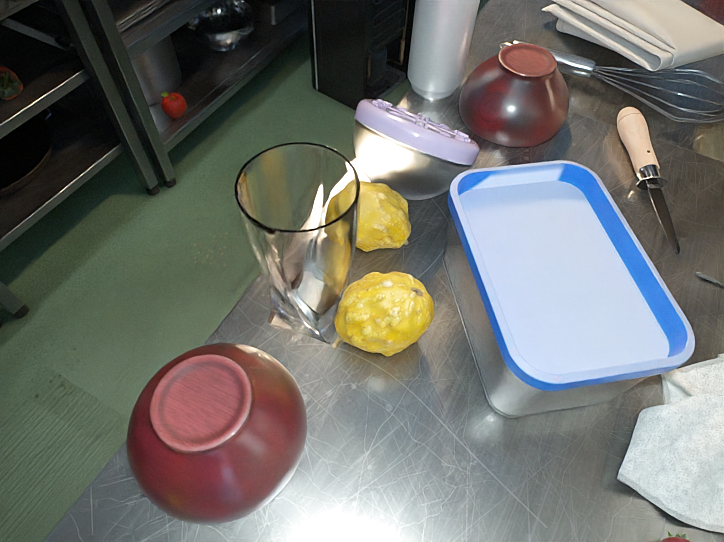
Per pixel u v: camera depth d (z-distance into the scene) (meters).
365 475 0.340
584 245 0.366
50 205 1.387
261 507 0.321
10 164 1.453
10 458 1.190
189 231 1.603
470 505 0.331
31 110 1.227
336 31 1.762
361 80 1.843
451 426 0.361
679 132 0.590
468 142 0.426
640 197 0.499
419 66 0.548
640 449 0.334
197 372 0.310
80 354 1.348
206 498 0.291
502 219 0.378
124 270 1.509
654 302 0.331
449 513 0.328
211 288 1.481
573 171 0.393
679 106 0.619
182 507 0.295
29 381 1.301
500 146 0.537
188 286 1.482
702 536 0.324
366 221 0.403
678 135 0.587
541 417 0.367
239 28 1.946
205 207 1.663
